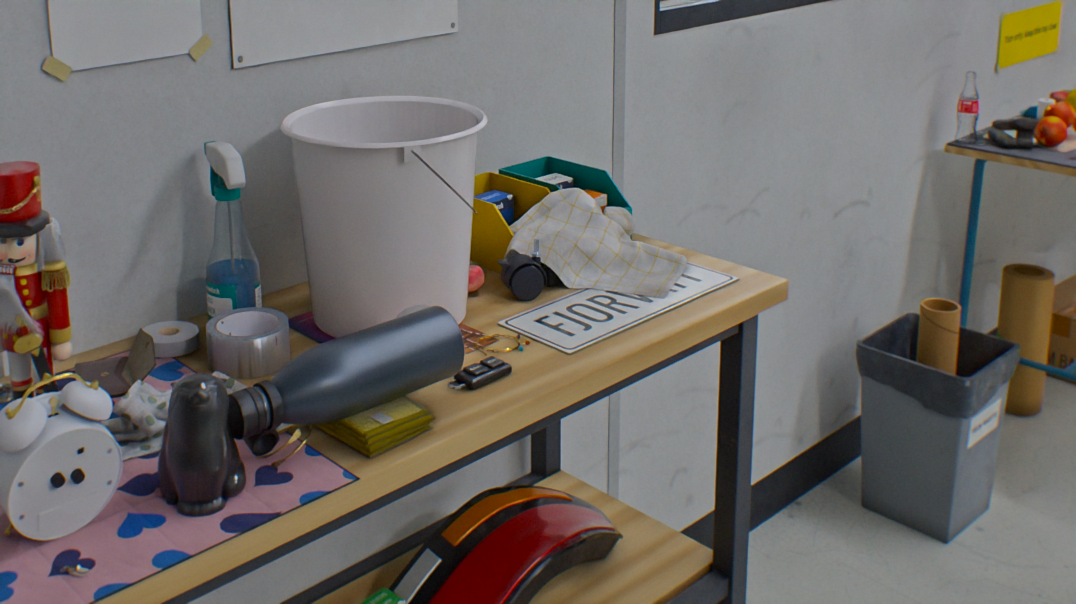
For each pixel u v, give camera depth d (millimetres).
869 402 2716
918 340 2717
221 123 1599
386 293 1481
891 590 2483
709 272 1726
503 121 1967
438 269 1497
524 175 1966
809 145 2639
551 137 2054
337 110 1651
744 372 1713
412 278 1481
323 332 1549
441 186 1467
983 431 2642
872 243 2912
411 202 1451
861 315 2931
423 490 1974
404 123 1674
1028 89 3411
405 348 1268
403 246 1465
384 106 1672
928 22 2932
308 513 1153
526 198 1851
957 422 2555
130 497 1165
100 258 1508
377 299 1484
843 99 2709
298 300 1664
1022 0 3288
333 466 1214
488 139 1949
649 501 2429
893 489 2715
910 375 2608
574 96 2078
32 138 1423
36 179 1171
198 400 1114
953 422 2562
